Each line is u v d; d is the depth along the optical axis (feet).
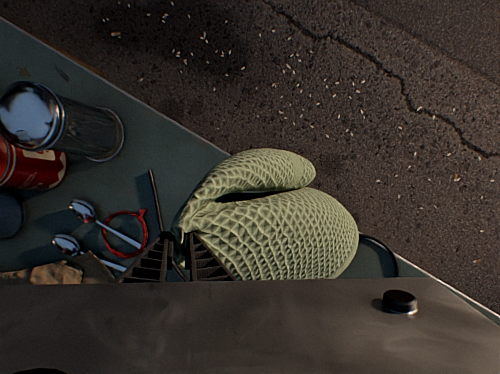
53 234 1.983
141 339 0.174
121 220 1.942
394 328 0.210
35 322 0.177
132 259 1.955
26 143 1.468
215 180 0.715
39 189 1.886
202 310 0.204
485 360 0.190
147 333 0.179
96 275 1.974
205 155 1.872
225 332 0.187
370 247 1.839
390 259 1.835
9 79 1.929
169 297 0.213
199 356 0.167
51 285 0.211
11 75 1.926
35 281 1.878
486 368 0.184
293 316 0.209
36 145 1.480
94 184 1.938
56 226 1.977
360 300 0.237
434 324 0.219
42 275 1.898
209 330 0.187
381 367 0.175
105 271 1.959
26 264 2.012
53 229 1.980
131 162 1.910
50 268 1.924
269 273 0.896
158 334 0.179
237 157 0.912
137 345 0.170
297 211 0.912
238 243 0.737
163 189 1.907
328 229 1.071
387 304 0.231
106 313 0.191
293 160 1.207
